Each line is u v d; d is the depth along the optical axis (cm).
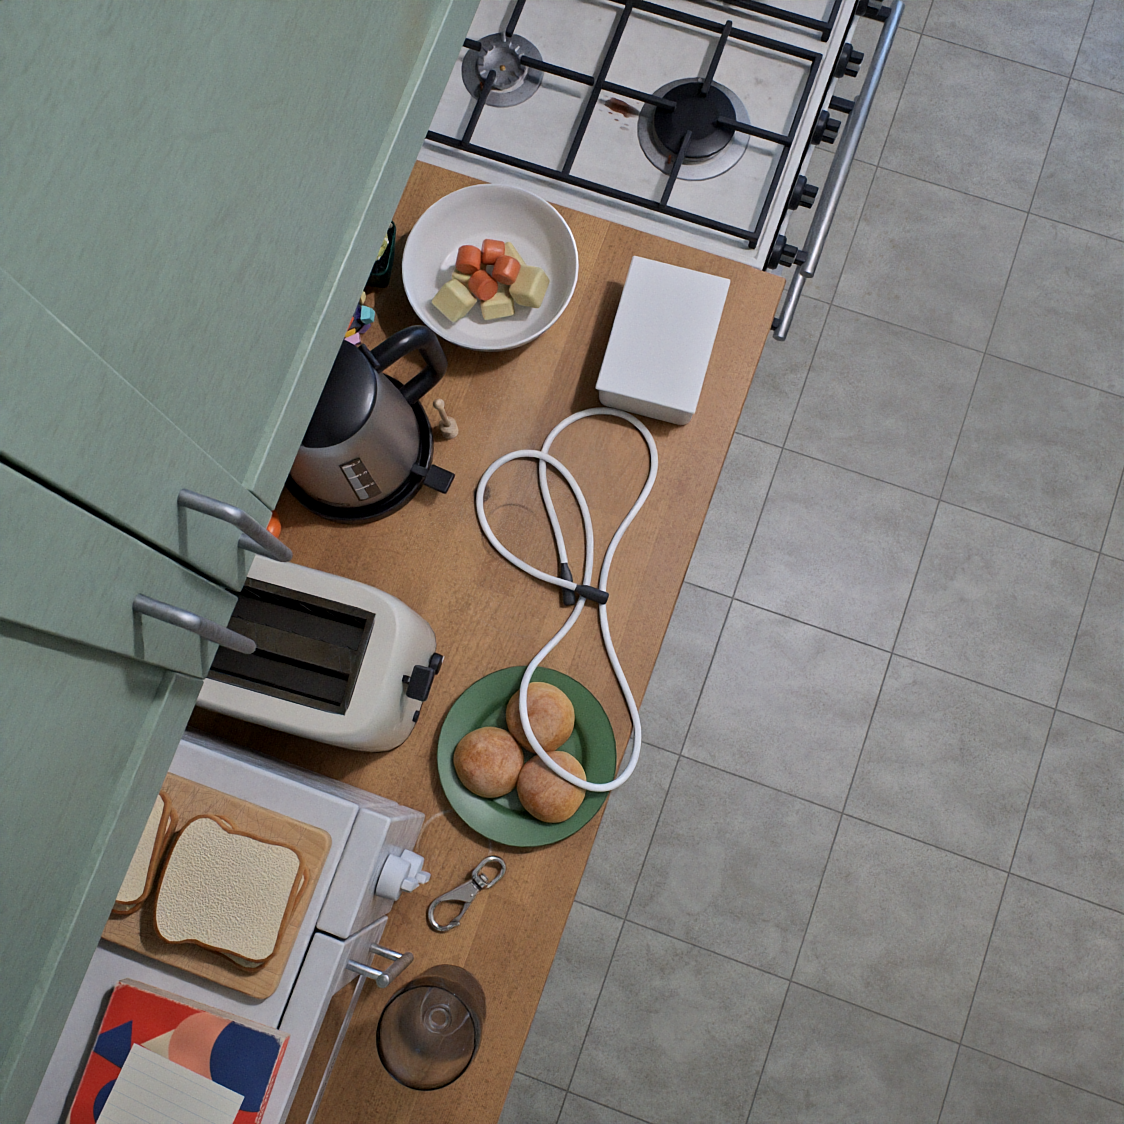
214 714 141.5
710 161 154.3
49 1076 109.0
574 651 141.6
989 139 249.5
